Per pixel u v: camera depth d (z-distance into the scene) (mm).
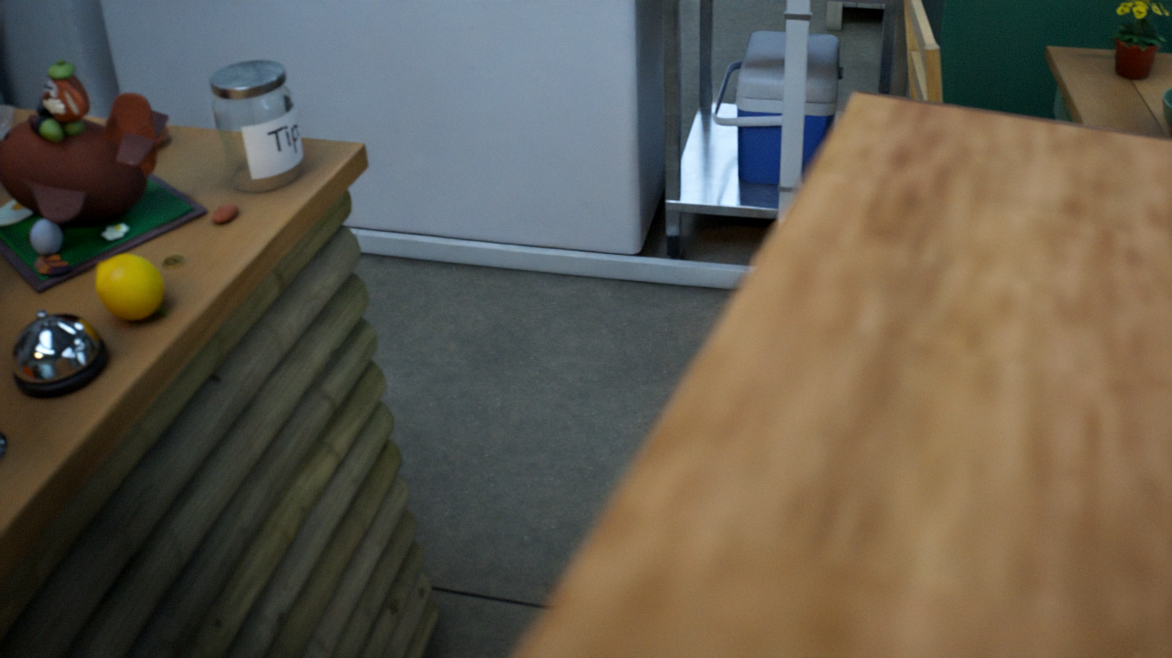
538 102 2312
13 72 2459
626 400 2024
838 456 188
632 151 2343
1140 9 1779
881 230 268
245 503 939
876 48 3977
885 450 190
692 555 165
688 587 158
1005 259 255
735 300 237
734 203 2422
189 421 851
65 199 865
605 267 2423
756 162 2492
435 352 2141
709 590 158
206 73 2389
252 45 2341
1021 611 154
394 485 1330
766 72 2451
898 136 323
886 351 219
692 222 2701
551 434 1919
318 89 2367
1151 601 154
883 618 153
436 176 2425
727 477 183
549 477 1810
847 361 216
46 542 633
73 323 731
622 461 1858
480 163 2396
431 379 2055
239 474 921
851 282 245
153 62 2396
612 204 2399
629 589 157
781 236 264
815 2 4503
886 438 193
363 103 2368
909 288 243
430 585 1435
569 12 2215
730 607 155
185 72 2395
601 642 147
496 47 2269
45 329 710
